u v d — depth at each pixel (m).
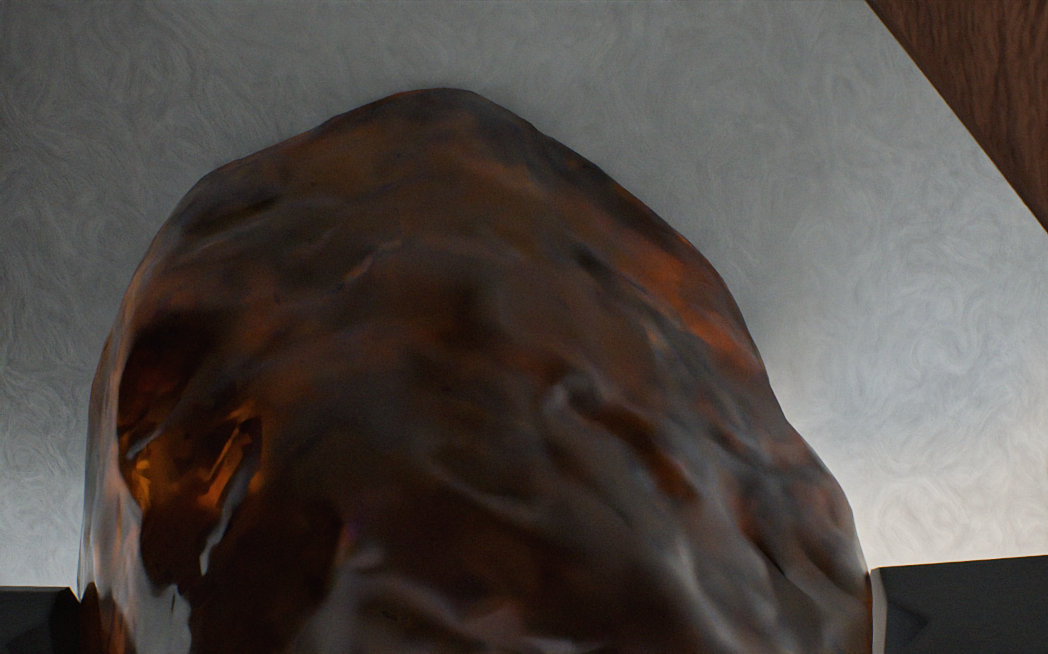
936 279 0.117
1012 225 0.116
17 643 0.093
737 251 0.113
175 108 0.102
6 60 0.099
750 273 0.114
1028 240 0.117
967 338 0.119
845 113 0.110
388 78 0.104
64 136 0.102
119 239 0.106
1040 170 0.054
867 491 0.124
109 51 0.100
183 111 0.102
